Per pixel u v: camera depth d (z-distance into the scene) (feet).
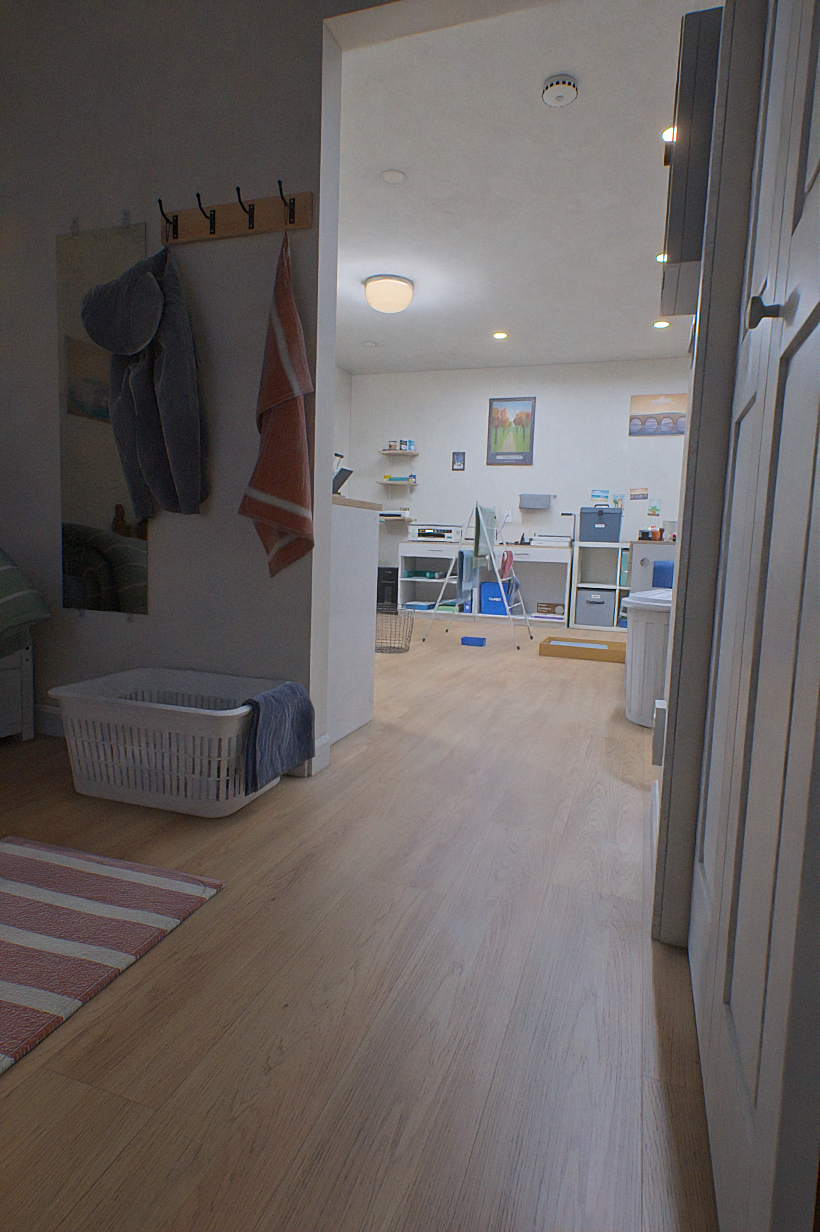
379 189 10.679
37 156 7.118
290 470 6.127
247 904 4.312
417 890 4.558
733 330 3.668
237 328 6.511
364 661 8.470
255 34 6.193
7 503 7.670
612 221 11.452
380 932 4.056
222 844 5.132
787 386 2.198
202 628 6.938
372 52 7.717
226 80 6.328
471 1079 2.976
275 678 6.700
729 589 3.280
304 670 6.584
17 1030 3.130
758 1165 1.795
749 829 2.303
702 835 3.687
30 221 7.222
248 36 6.218
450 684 11.237
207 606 6.895
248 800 5.880
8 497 7.658
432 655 14.063
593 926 4.206
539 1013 3.409
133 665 7.273
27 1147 2.585
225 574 6.791
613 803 6.246
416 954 3.854
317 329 6.240
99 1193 2.416
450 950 3.903
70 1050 3.064
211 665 6.940
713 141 3.641
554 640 15.684
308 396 6.323
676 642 3.908
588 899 4.526
